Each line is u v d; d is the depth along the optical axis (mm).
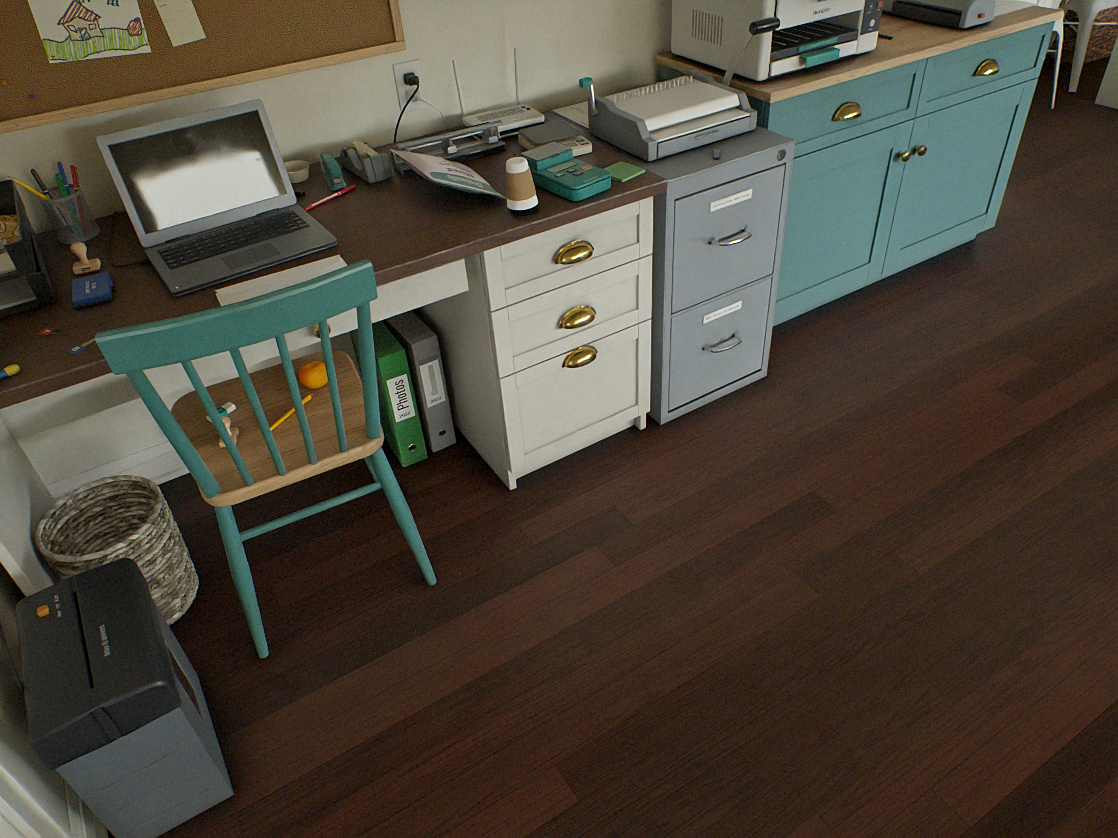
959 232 2869
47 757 1233
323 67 1914
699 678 1657
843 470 2113
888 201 2552
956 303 2714
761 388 2404
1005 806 1427
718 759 1521
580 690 1649
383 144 2087
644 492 2087
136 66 1704
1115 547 1868
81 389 1923
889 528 1948
